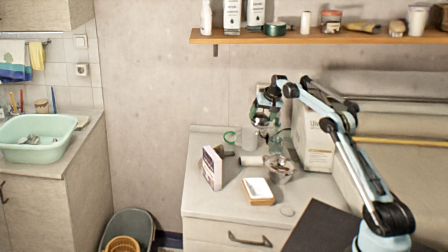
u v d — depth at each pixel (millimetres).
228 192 1370
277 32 1433
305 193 1335
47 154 1453
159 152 1955
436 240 1045
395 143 1426
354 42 1341
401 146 1406
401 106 1520
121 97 1915
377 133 1446
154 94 1860
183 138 1892
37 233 1565
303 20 1426
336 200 1288
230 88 1745
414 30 1297
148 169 2006
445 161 1308
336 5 1517
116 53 1847
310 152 1422
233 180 1438
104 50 1859
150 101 1878
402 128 1408
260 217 1233
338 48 1565
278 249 1266
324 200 1292
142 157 1993
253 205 1282
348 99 1536
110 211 2080
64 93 1992
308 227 1041
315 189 1352
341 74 1594
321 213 1091
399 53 1509
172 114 1867
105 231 1878
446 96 1511
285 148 1636
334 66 1591
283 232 1241
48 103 2040
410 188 1183
